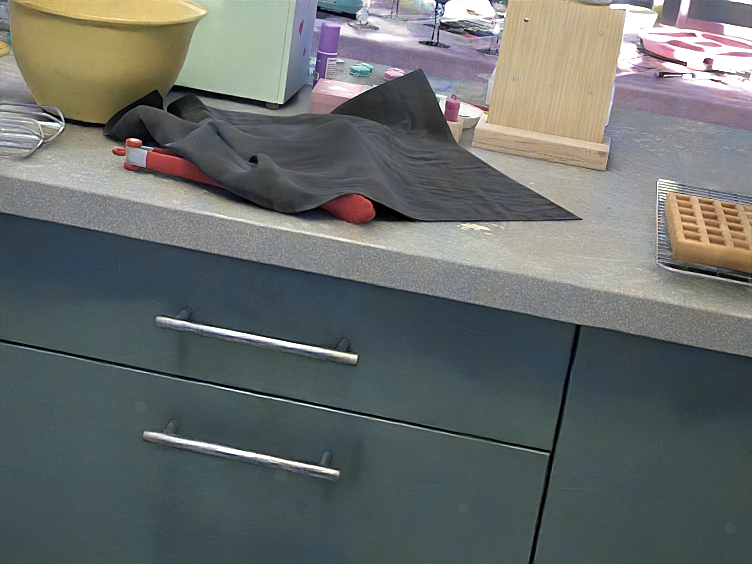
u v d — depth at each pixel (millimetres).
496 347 1578
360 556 1672
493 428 1604
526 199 1756
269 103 1975
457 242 1580
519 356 1577
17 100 1841
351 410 1632
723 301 1527
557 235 1651
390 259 1537
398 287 1544
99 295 1631
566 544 1630
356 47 3310
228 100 1985
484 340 1578
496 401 1595
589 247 1628
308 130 1739
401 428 1621
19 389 1679
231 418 1649
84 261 1622
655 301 1506
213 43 1954
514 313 1564
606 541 1621
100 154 1686
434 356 1592
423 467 1630
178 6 1862
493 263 1535
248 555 1694
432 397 1605
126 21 1702
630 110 2268
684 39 3704
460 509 1637
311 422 1635
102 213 1571
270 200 1579
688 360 1550
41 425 1687
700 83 3378
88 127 1778
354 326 1596
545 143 1926
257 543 1688
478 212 1682
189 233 1562
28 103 1836
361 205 1576
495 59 3301
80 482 1700
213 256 1598
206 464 1669
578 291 1516
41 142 1624
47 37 1717
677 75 3387
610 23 1924
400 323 1587
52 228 1617
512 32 1943
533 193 1782
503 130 1942
